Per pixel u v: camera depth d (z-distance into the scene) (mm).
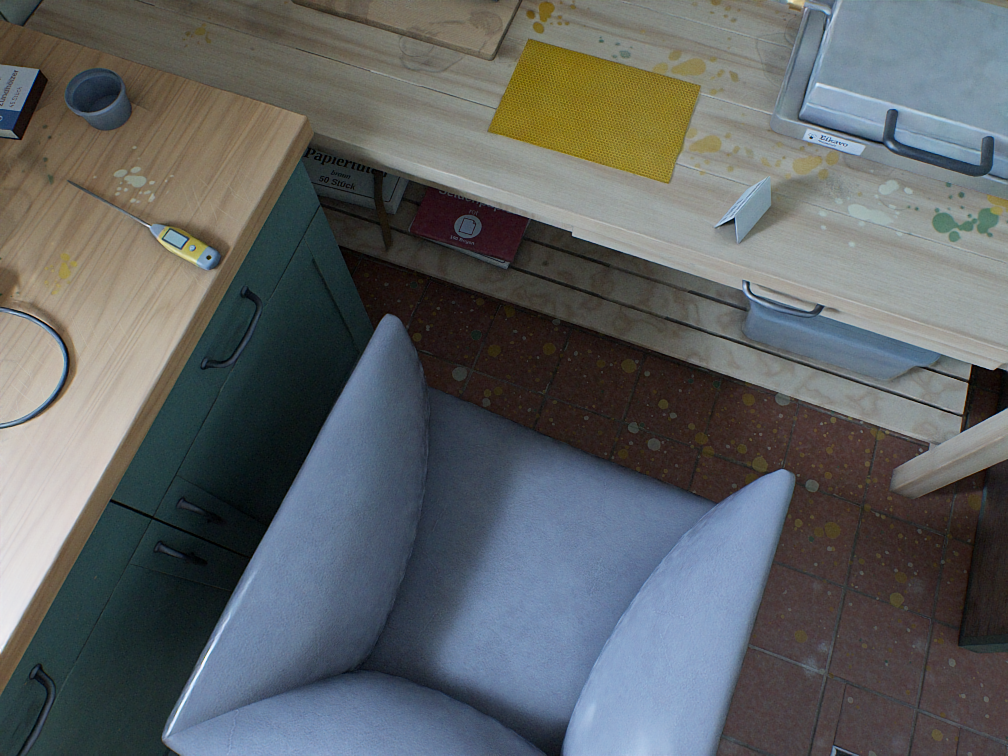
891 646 1751
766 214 1200
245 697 1076
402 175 1401
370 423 1204
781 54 1309
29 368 1029
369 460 1195
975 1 1228
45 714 1001
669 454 1910
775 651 1749
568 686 1283
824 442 1919
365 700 1125
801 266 1168
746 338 1792
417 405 1291
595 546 1347
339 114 1270
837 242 1182
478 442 1434
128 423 1002
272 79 1295
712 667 1064
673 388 1970
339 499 1162
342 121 1265
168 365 1036
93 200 1120
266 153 1148
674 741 1037
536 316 2044
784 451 1911
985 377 1977
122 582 1159
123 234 1100
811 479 1886
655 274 1851
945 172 1181
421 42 1321
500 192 1222
